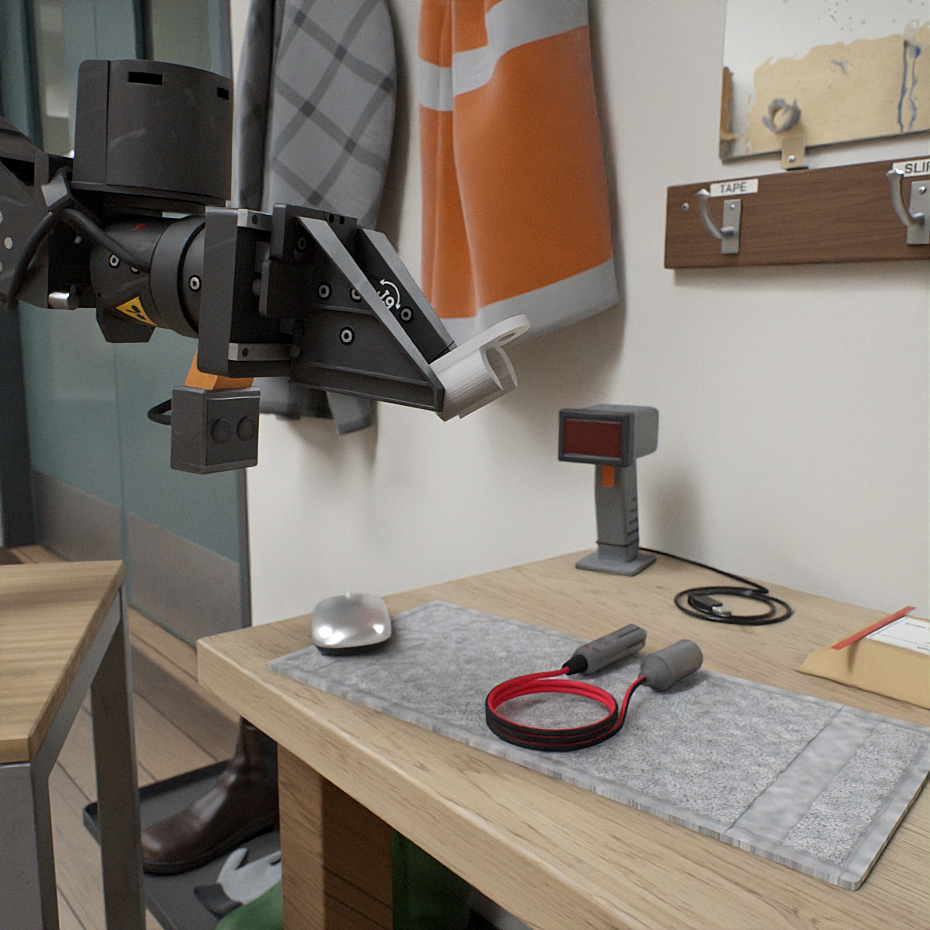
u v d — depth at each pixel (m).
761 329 0.870
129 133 0.438
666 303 0.951
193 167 0.446
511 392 1.145
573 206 0.937
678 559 0.940
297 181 1.259
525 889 0.437
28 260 0.458
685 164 0.915
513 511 1.165
